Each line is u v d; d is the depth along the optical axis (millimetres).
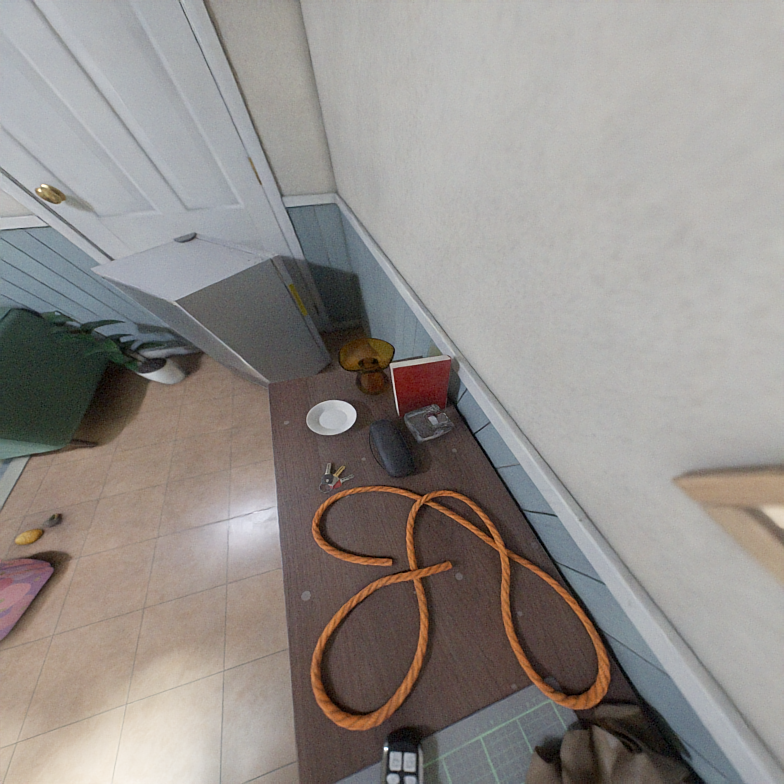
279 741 714
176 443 1285
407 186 426
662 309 157
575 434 261
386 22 323
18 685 778
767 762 183
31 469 1200
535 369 284
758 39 99
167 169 862
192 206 977
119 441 1291
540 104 182
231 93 737
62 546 1006
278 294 991
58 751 703
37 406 1064
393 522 408
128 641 839
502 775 260
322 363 1554
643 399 186
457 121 266
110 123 740
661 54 123
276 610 888
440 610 341
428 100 298
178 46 653
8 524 1054
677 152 129
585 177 171
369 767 263
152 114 746
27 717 740
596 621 333
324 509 413
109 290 1181
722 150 116
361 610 341
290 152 896
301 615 338
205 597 909
